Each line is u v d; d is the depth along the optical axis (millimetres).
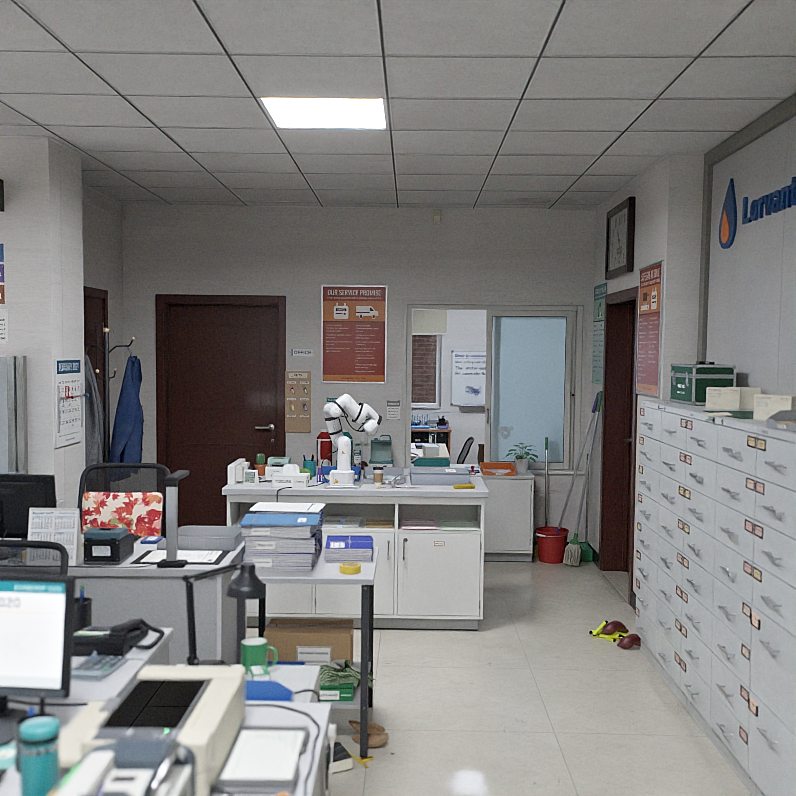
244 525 3810
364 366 7497
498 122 4625
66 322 5372
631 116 4494
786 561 3131
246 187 6583
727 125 4667
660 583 4677
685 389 4733
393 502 5400
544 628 5547
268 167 5841
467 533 5406
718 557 3810
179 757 1637
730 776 3668
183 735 1800
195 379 7630
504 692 4509
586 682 4660
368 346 7487
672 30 3300
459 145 5151
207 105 4372
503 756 3806
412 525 5500
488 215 7420
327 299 7467
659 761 3786
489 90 4063
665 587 4586
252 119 4622
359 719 4163
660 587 4676
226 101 4296
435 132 4847
